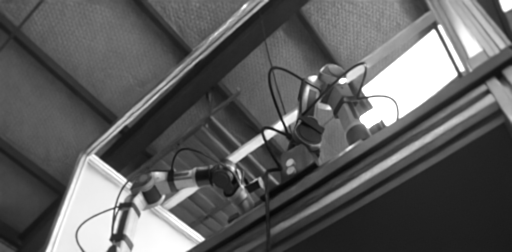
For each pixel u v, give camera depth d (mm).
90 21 5408
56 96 5843
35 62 5562
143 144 5824
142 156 6540
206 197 6359
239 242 807
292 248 846
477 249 867
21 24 4561
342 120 1080
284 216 766
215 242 838
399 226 816
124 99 6026
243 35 5603
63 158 6345
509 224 824
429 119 661
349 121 1048
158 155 5703
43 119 5979
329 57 6056
